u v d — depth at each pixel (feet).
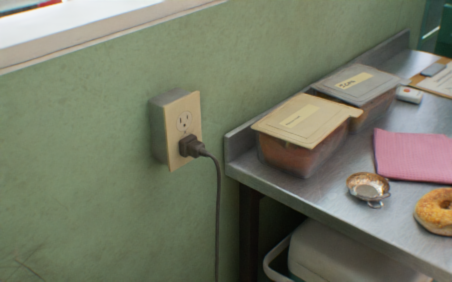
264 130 2.821
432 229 2.420
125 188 2.469
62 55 1.939
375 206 2.631
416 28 4.768
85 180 2.252
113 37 2.104
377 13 3.988
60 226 2.234
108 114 2.220
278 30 3.008
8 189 1.963
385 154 2.990
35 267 2.206
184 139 2.424
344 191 2.748
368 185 2.778
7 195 1.969
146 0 2.296
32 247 2.154
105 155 2.292
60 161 2.109
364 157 3.039
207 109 2.749
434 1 8.306
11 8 2.037
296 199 2.718
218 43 2.625
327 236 3.288
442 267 2.253
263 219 3.720
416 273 3.002
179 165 2.494
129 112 2.313
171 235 2.901
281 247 3.741
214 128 2.859
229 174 3.033
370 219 2.542
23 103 1.883
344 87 3.280
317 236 3.289
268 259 3.628
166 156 2.451
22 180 1.998
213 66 2.660
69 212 2.245
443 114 3.497
